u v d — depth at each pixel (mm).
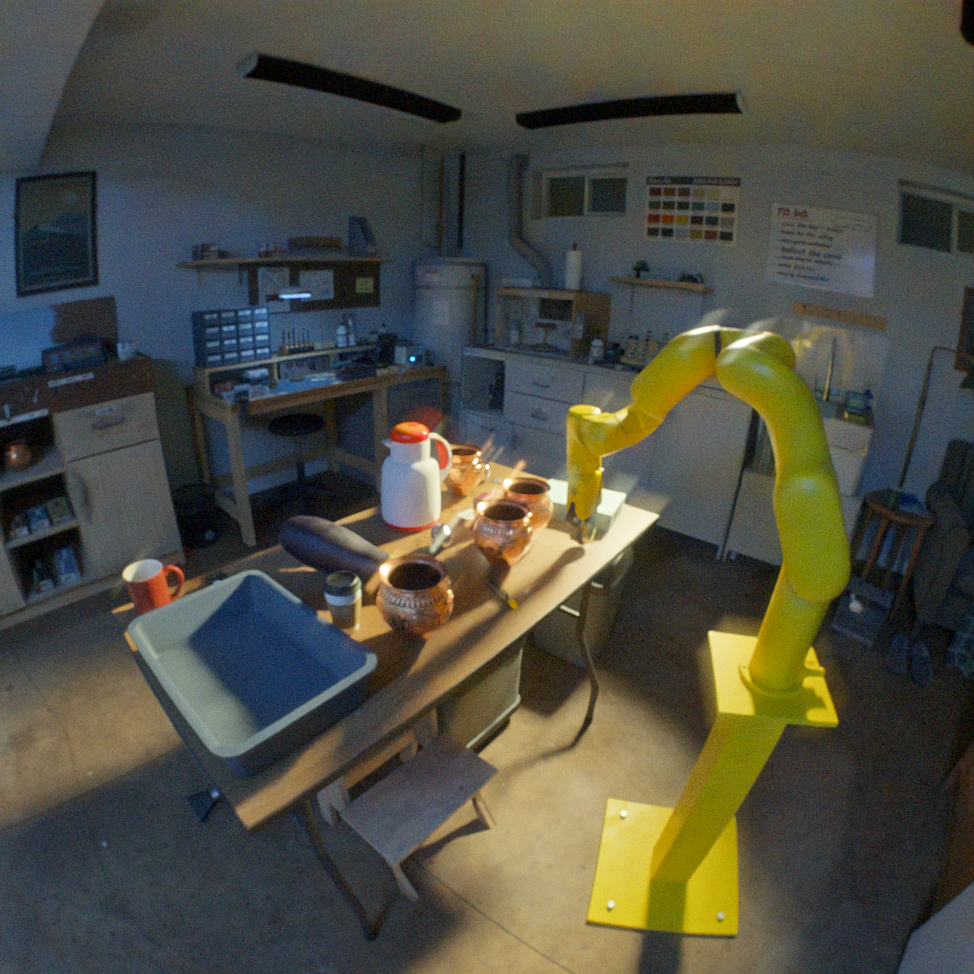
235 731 636
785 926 815
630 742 1479
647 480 2725
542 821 1218
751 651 836
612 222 3027
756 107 1790
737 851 1067
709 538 2562
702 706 1609
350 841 1132
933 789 1068
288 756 613
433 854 1115
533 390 3067
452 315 3481
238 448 2369
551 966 822
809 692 735
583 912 955
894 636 1791
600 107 2070
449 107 2253
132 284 2259
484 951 863
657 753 1430
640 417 1006
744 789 832
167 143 2123
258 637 837
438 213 3768
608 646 1937
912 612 2011
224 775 566
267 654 798
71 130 1691
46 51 704
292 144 2687
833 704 1540
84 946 625
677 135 2450
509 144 3026
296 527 996
